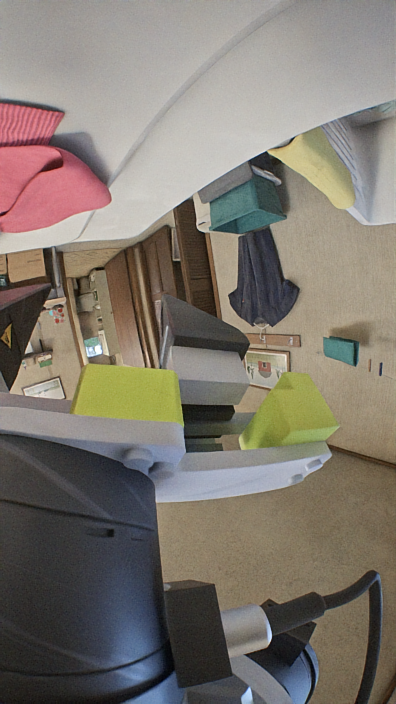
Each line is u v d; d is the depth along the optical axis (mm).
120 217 224
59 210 132
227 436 2108
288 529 1052
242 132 108
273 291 1659
